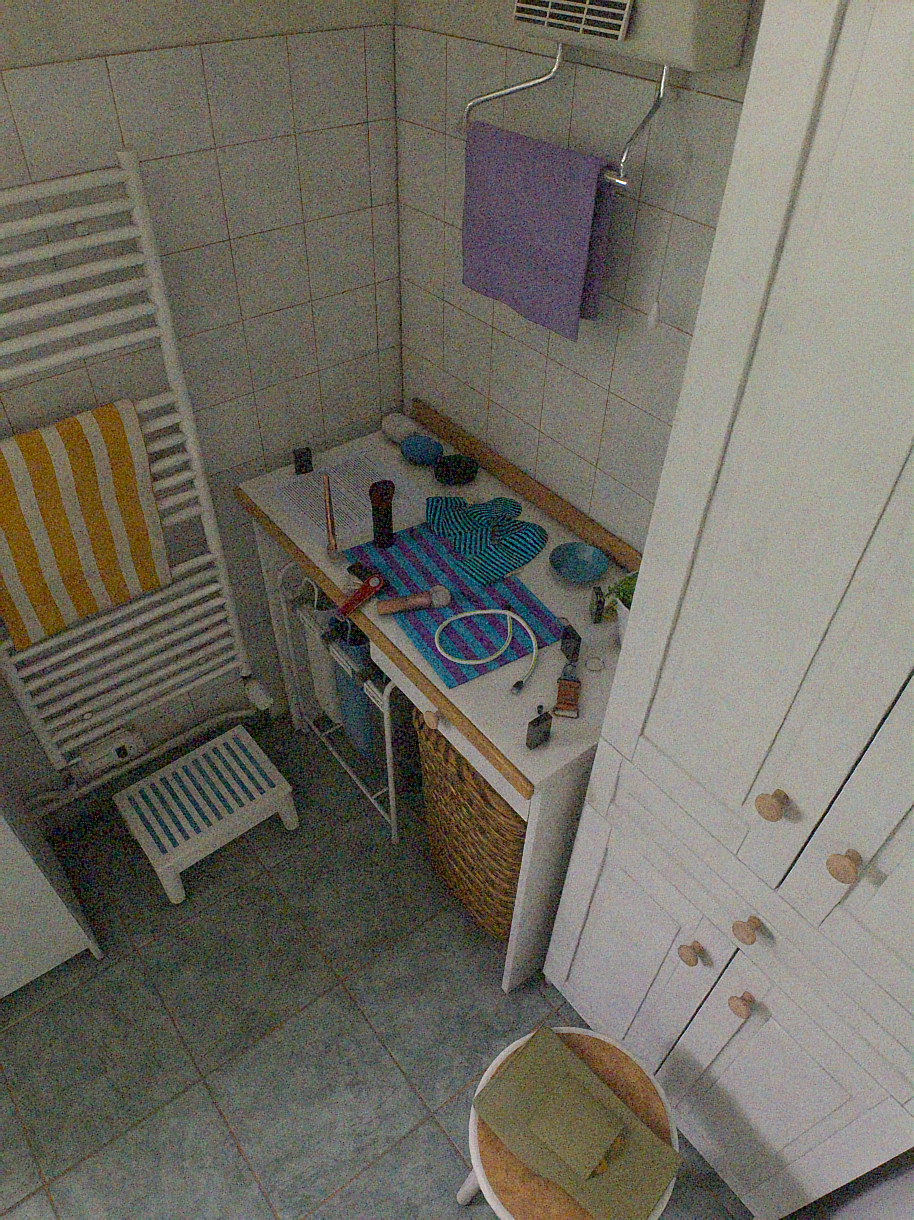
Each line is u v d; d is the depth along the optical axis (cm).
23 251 115.5
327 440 181.4
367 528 156.1
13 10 103.8
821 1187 113.9
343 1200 144.2
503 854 150.9
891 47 48.7
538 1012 169.8
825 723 77.4
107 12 110.7
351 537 154.1
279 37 126.4
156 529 156.5
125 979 172.8
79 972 173.5
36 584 146.3
